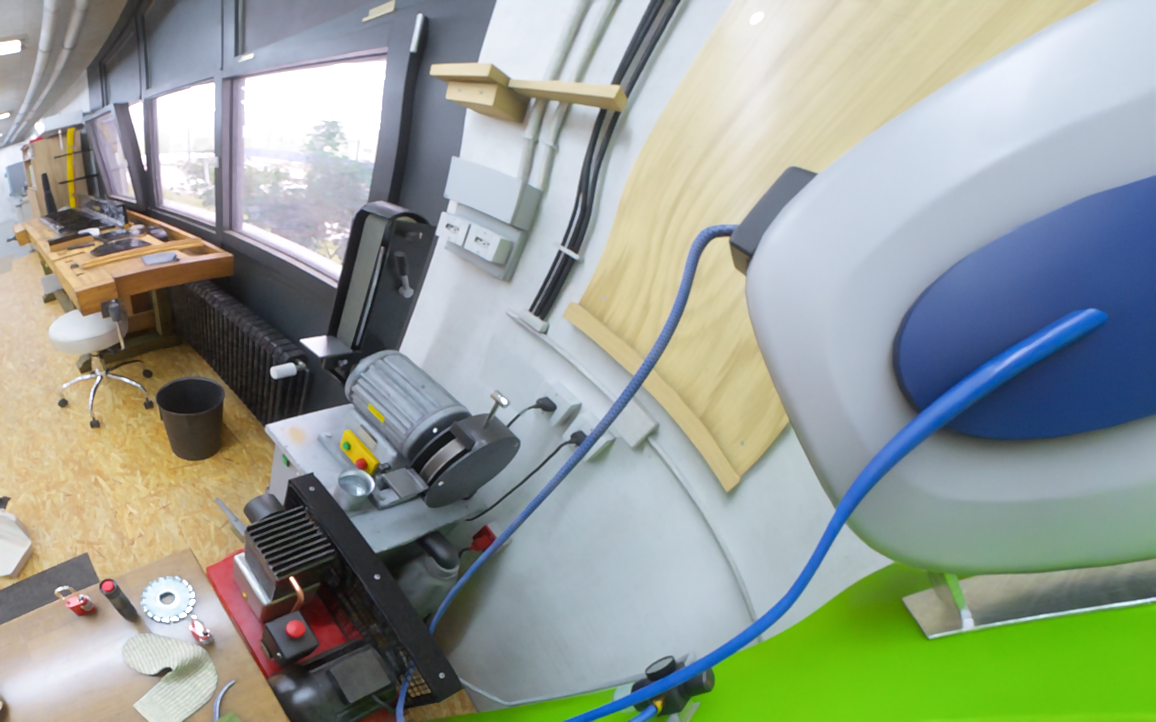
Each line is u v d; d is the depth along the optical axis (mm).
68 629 608
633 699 272
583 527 719
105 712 566
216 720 555
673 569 532
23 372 2102
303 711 734
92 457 1830
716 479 354
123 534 1682
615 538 649
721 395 235
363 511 865
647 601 622
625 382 442
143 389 1825
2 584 1604
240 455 1829
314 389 1460
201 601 624
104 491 1759
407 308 617
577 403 560
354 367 750
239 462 1814
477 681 1376
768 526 258
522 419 727
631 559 629
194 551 1655
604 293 330
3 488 1777
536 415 686
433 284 680
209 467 1803
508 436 568
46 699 571
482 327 659
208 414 1519
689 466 404
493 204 319
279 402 1466
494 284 546
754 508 283
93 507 1730
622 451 538
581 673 884
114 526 1695
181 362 2087
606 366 459
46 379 2063
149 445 1852
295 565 721
